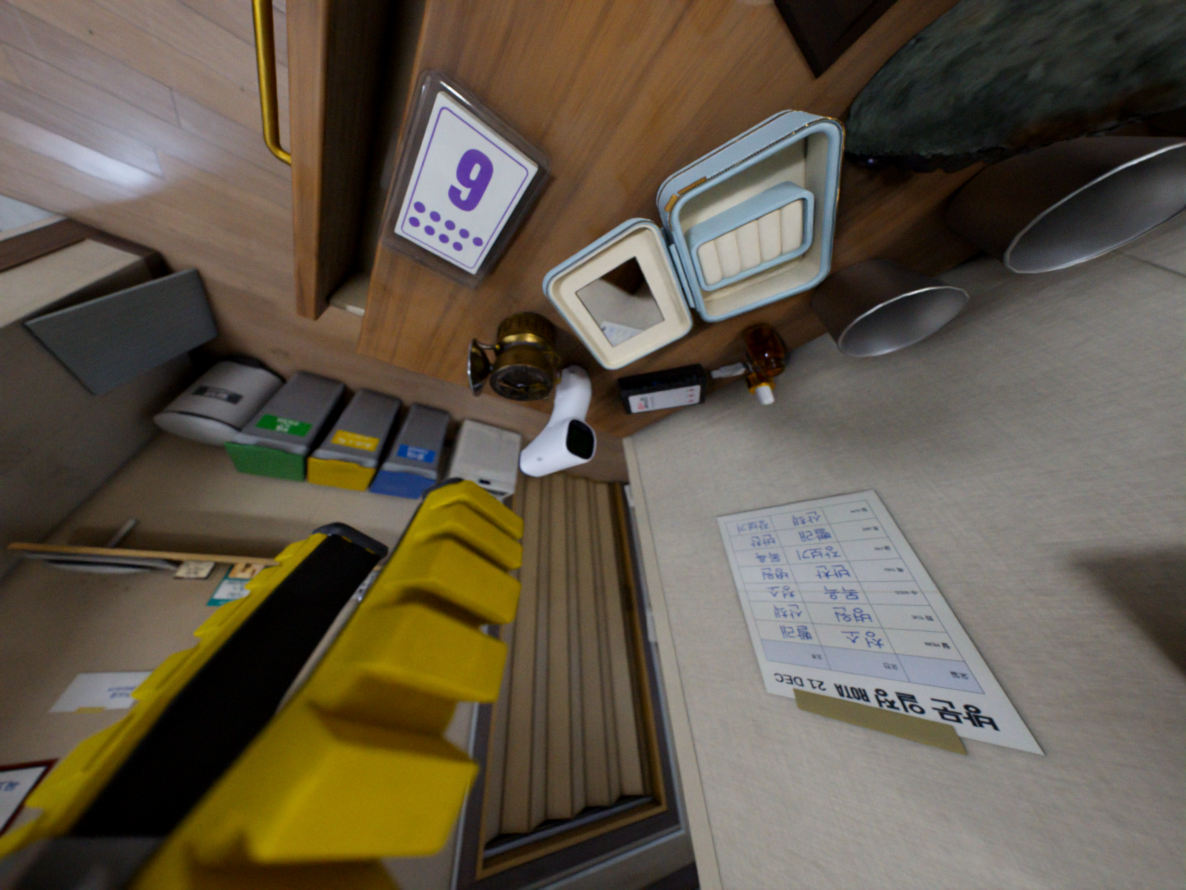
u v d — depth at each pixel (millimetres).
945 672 191
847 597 237
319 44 162
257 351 1272
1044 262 195
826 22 146
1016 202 177
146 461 1200
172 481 1205
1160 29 97
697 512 368
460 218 212
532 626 1629
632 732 1586
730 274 221
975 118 128
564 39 154
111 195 792
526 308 292
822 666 235
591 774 1423
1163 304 179
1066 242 194
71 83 622
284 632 77
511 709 1416
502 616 60
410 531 69
